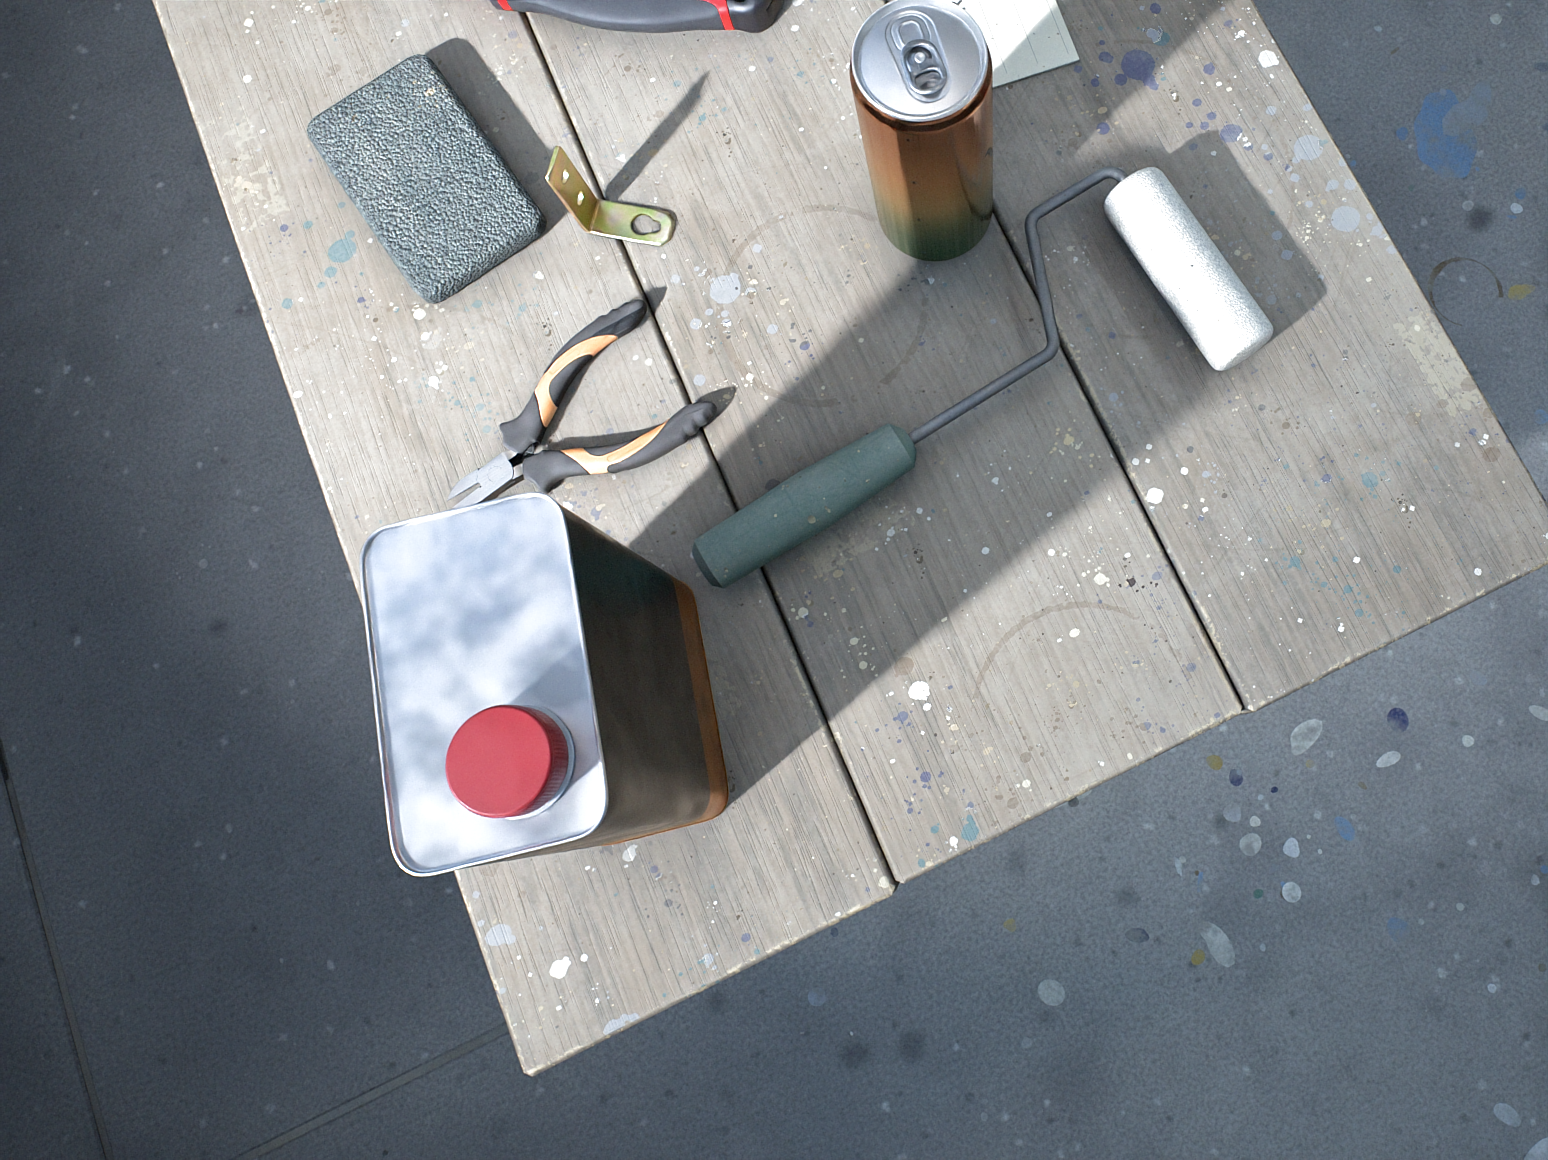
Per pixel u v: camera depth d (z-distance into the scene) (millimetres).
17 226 1619
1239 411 629
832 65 676
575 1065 1379
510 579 418
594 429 627
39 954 1405
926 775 586
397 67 655
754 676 598
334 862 1430
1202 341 615
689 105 670
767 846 579
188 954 1405
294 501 1532
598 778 403
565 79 674
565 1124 1365
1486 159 1649
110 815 1441
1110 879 1428
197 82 673
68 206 1626
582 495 619
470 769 385
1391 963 1408
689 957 567
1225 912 1420
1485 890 1427
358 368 634
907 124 513
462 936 1411
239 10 684
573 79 674
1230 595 607
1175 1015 1394
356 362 635
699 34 681
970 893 1424
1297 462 623
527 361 636
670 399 631
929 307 643
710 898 573
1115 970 1405
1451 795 1452
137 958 1404
